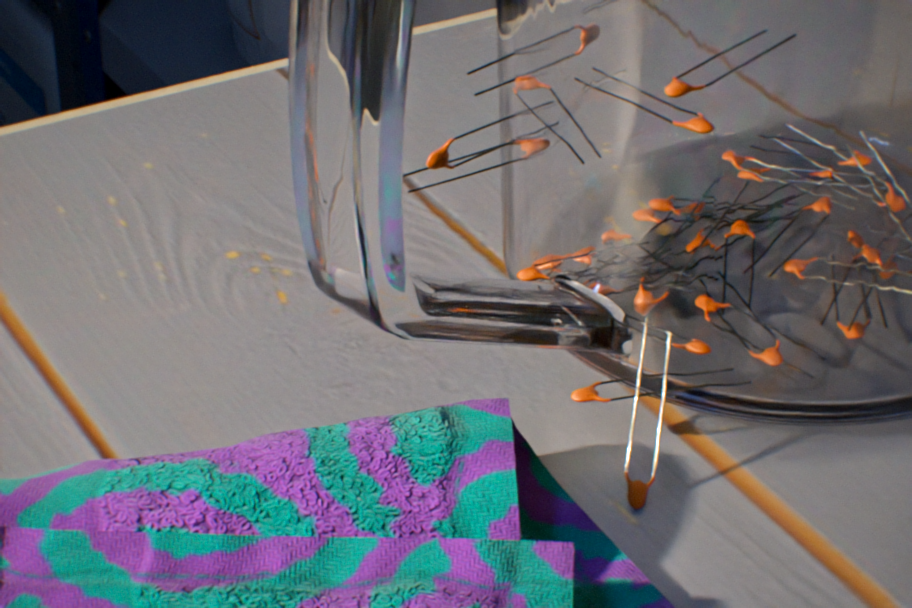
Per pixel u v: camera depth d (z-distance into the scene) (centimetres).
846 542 34.7
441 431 34.2
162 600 31.7
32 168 45.1
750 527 35.1
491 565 32.1
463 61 49.2
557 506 34.9
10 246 42.5
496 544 32.4
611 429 37.3
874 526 35.1
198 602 31.6
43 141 46.1
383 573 32.0
